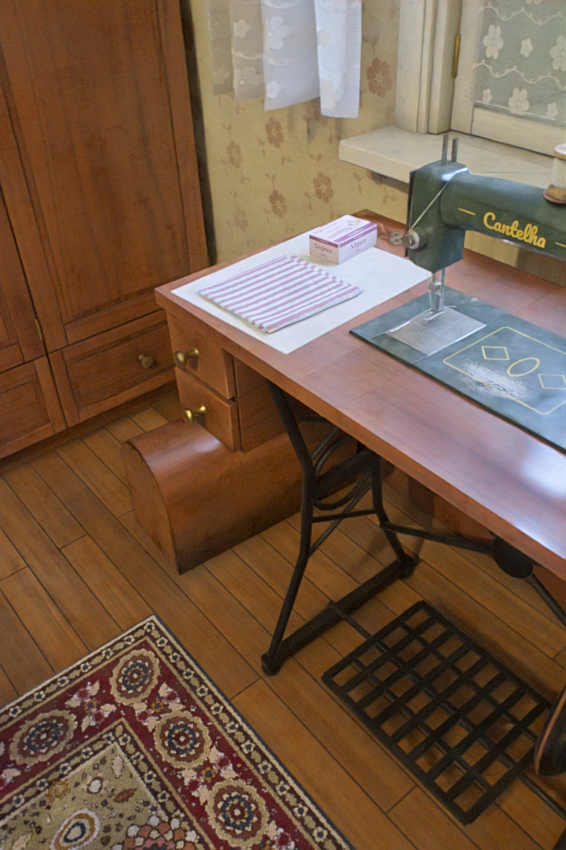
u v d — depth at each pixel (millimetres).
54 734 1348
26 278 1679
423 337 928
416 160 1185
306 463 1193
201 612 1556
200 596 1590
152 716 1368
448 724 1238
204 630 1520
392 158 1203
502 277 1055
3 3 1397
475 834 1188
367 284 1054
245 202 1827
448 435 783
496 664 1324
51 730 1354
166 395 2169
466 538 1679
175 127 1737
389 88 1323
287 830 1200
